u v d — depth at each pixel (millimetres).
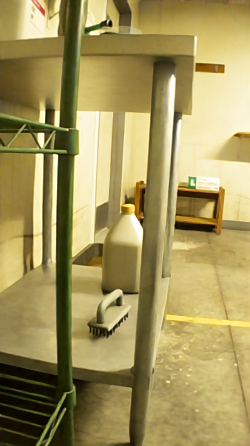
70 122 451
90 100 1044
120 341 836
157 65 576
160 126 593
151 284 650
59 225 478
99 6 1942
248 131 3073
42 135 1402
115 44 544
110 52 548
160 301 1097
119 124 3095
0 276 1160
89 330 881
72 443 565
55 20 1355
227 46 3248
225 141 3442
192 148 3509
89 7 1763
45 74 700
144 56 546
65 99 443
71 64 434
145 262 646
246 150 3424
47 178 1324
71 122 451
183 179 3584
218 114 3401
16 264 1278
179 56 534
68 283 498
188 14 3242
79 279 1250
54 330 865
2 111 1064
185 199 3620
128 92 883
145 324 668
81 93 926
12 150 307
